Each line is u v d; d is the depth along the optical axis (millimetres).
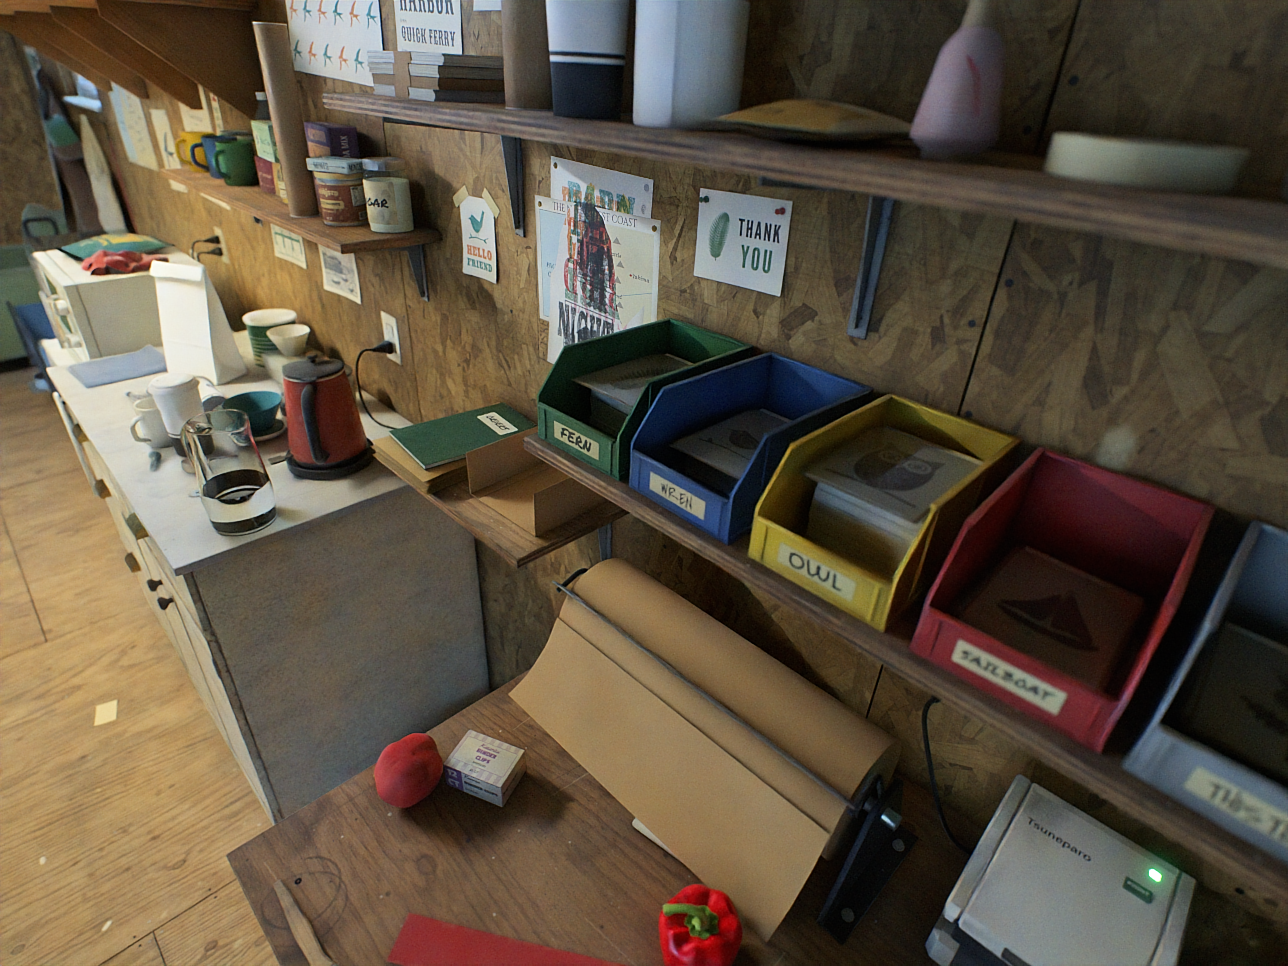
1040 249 628
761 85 767
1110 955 634
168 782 1818
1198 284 556
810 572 628
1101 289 605
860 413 721
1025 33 581
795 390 858
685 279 941
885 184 450
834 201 753
